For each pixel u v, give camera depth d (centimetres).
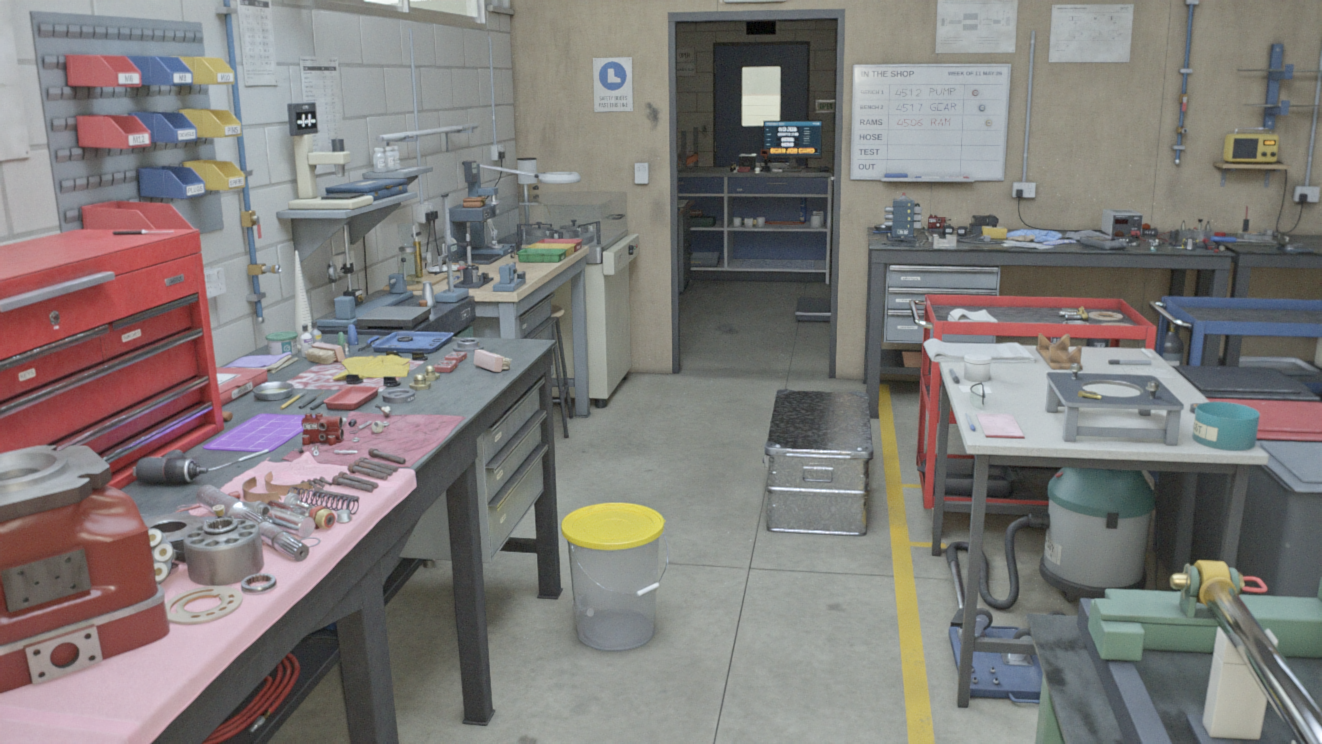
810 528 413.5
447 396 286.6
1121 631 155.3
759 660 324.0
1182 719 150.2
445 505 297.4
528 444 334.0
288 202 362.3
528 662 324.7
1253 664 132.8
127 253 222.1
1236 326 378.5
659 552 399.9
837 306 615.6
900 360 585.3
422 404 279.8
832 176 897.0
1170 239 545.0
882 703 300.0
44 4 247.7
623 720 294.2
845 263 608.0
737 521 426.9
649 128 605.9
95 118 257.9
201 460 239.7
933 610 352.4
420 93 479.2
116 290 219.1
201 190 290.9
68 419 210.0
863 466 403.4
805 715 295.1
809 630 341.2
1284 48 539.0
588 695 306.6
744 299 855.5
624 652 329.8
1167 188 567.7
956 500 401.8
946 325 384.8
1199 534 340.0
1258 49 541.3
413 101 470.9
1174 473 367.2
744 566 387.2
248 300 342.5
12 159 240.3
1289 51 538.9
